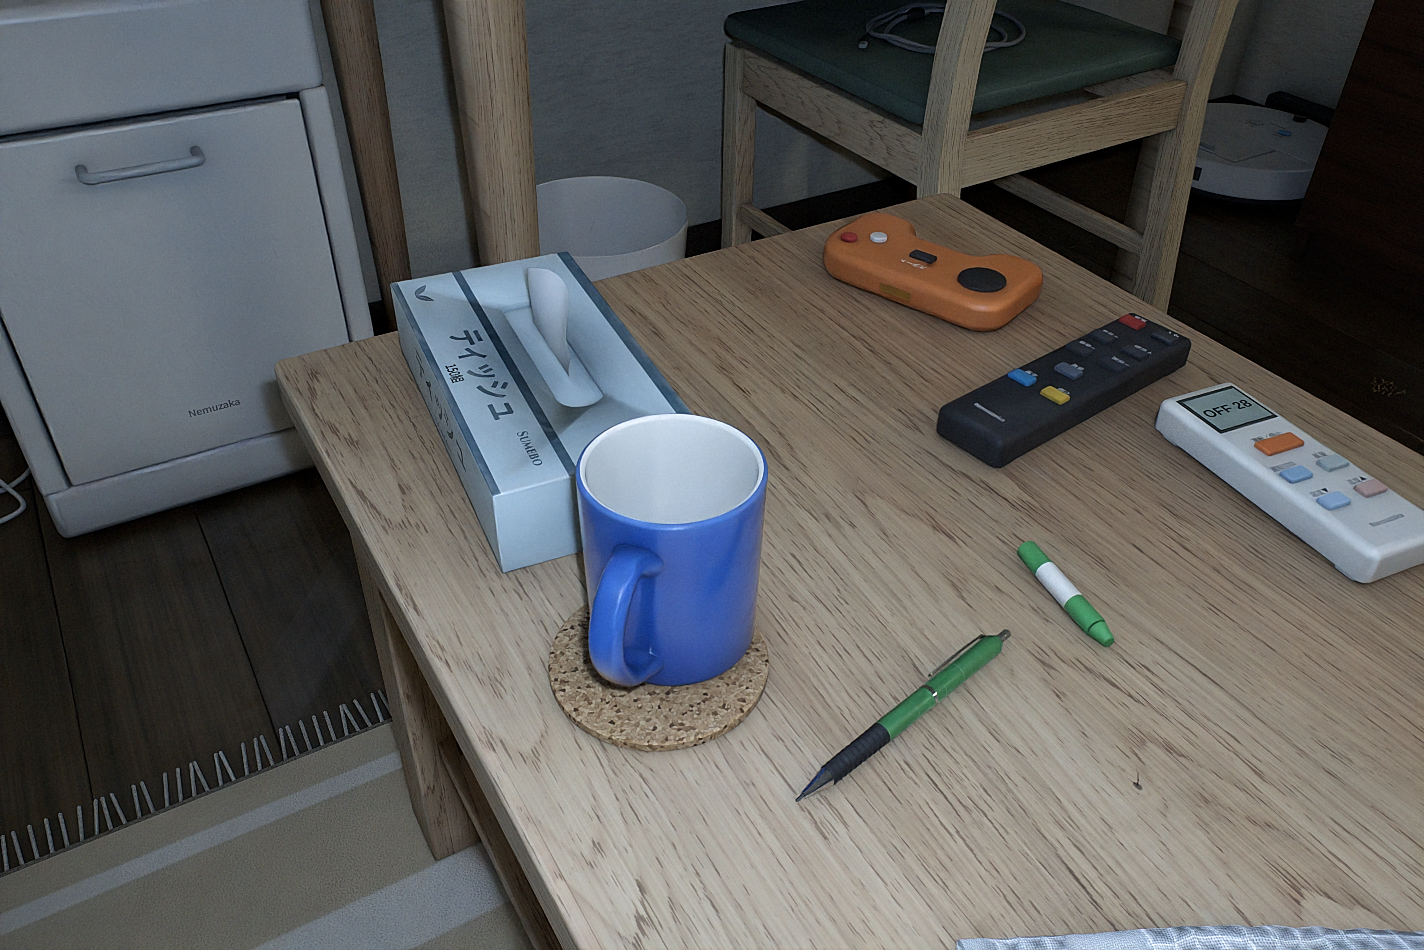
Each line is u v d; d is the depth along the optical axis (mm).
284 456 1340
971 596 565
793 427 678
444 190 1557
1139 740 495
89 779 1023
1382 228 1704
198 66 1077
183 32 1056
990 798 470
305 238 1208
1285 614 558
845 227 840
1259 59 2243
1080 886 438
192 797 1002
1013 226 1953
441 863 952
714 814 461
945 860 446
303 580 1228
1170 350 713
